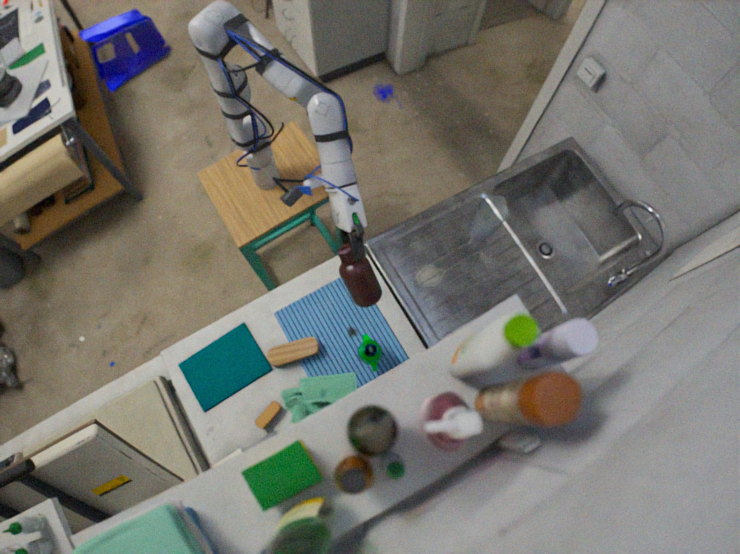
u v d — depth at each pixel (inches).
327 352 50.91
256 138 44.46
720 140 40.68
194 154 100.46
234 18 30.37
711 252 31.83
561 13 118.65
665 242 42.19
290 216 56.30
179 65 110.40
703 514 6.69
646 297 36.49
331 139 33.84
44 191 67.46
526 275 54.43
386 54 109.21
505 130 103.57
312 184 36.11
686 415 11.22
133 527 17.44
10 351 82.26
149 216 95.20
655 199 55.44
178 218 95.02
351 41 97.87
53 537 22.25
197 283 90.26
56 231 87.37
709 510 6.66
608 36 47.81
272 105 105.09
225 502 20.89
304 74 29.44
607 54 49.75
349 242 39.99
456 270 54.52
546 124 69.85
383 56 108.90
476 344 18.03
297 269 91.45
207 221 94.79
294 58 110.51
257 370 49.83
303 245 93.13
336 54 99.64
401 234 55.73
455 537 13.90
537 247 67.36
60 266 91.19
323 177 36.01
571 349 17.25
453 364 21.98
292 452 20.71
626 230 58.51
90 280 90.19
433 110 104.99
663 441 10.83
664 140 48.77
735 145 39.00
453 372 22.27
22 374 82.89
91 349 85.28
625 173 58.68
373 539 18.64
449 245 55.56
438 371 23.25
